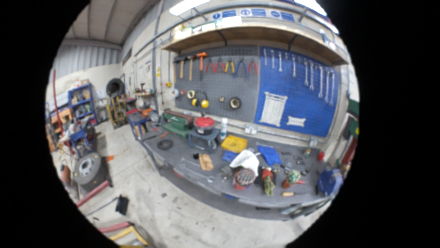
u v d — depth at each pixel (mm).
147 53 1528
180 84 1218
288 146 673
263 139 840
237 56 738
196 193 883
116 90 3651
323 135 336
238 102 881
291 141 651
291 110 591
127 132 2452
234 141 926
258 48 616
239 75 794
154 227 334
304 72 407
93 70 1942
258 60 663
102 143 1572
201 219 584
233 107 858
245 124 927
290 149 640
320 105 352
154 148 791
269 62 595
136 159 1487
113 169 1004
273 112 707
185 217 600
